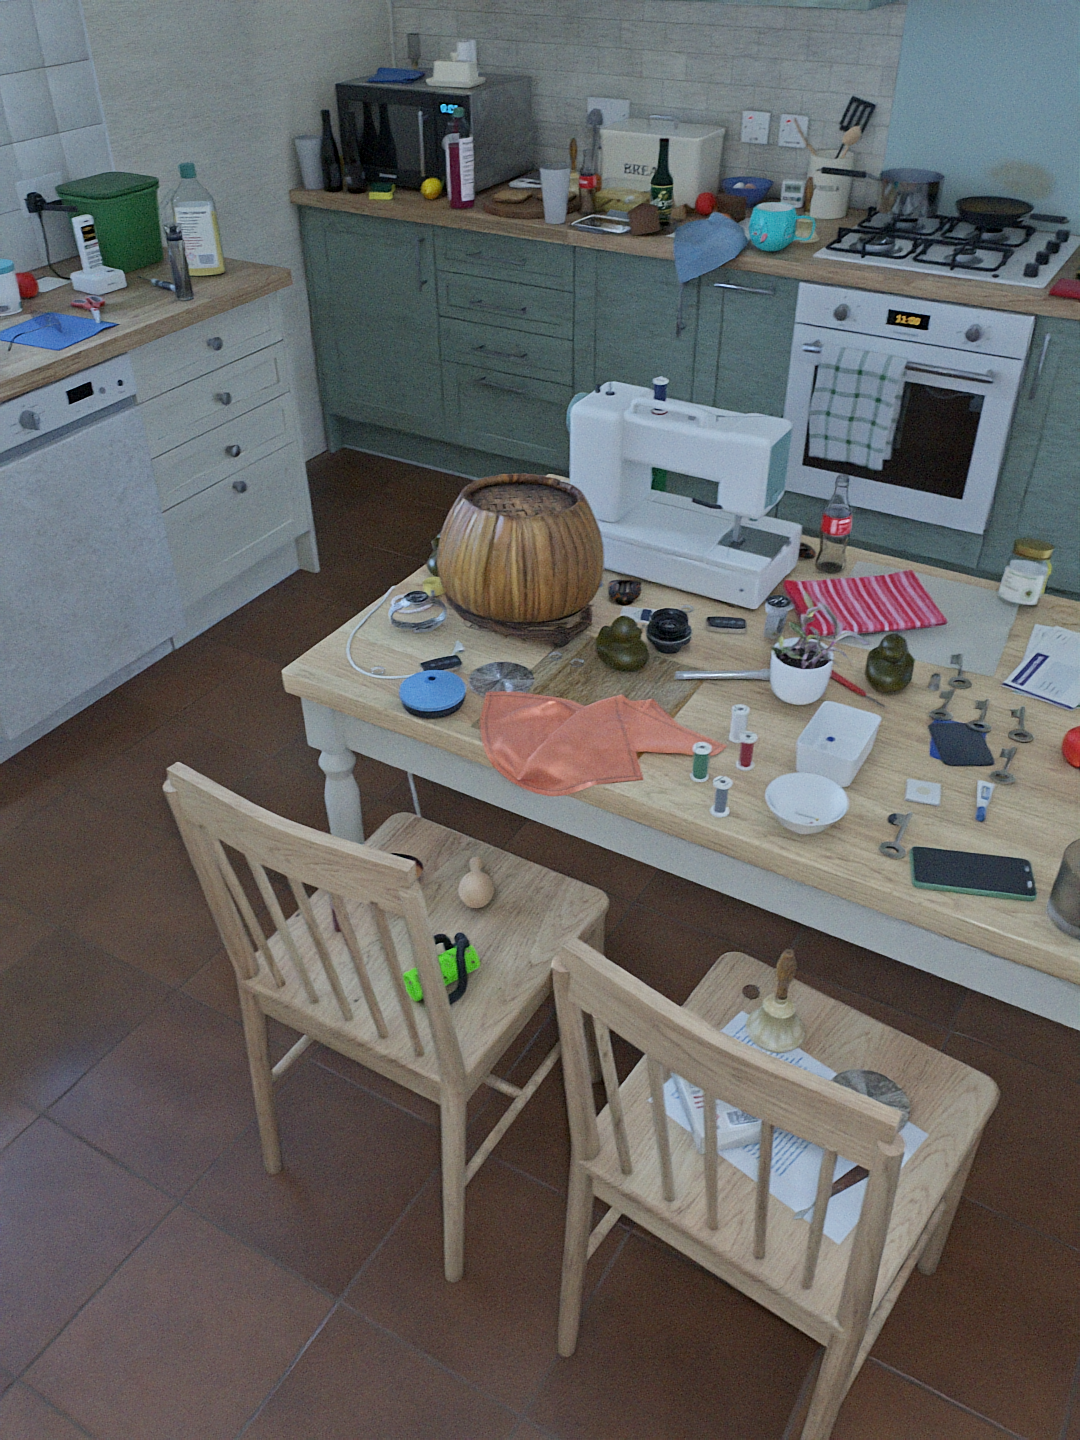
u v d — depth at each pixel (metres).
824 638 1.970
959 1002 2.313
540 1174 2.027
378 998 1.753
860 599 2.038
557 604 1.895
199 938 2.472
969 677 1.876
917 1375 1.755
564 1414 1.718
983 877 1.504
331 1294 1.864
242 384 3.191
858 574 2.138
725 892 1.709
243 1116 2.126
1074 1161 2.034
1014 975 1.517
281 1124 2.112
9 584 2.712
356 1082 2.181
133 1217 1.973
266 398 3.274
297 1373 1.769
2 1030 2.287
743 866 1.664
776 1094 1.143
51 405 2.661
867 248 3.178
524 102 3.821
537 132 3.969
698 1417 1.713
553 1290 1.865
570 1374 1.763
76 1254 1.922
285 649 3.350
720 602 2.068
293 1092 2.166
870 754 1.722
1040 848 1.559
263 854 1.465
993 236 3.250
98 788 2.868
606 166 3.647
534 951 1.823
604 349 3.617
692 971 2.384
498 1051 1.740
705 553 2.033
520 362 3.797
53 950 2.451
